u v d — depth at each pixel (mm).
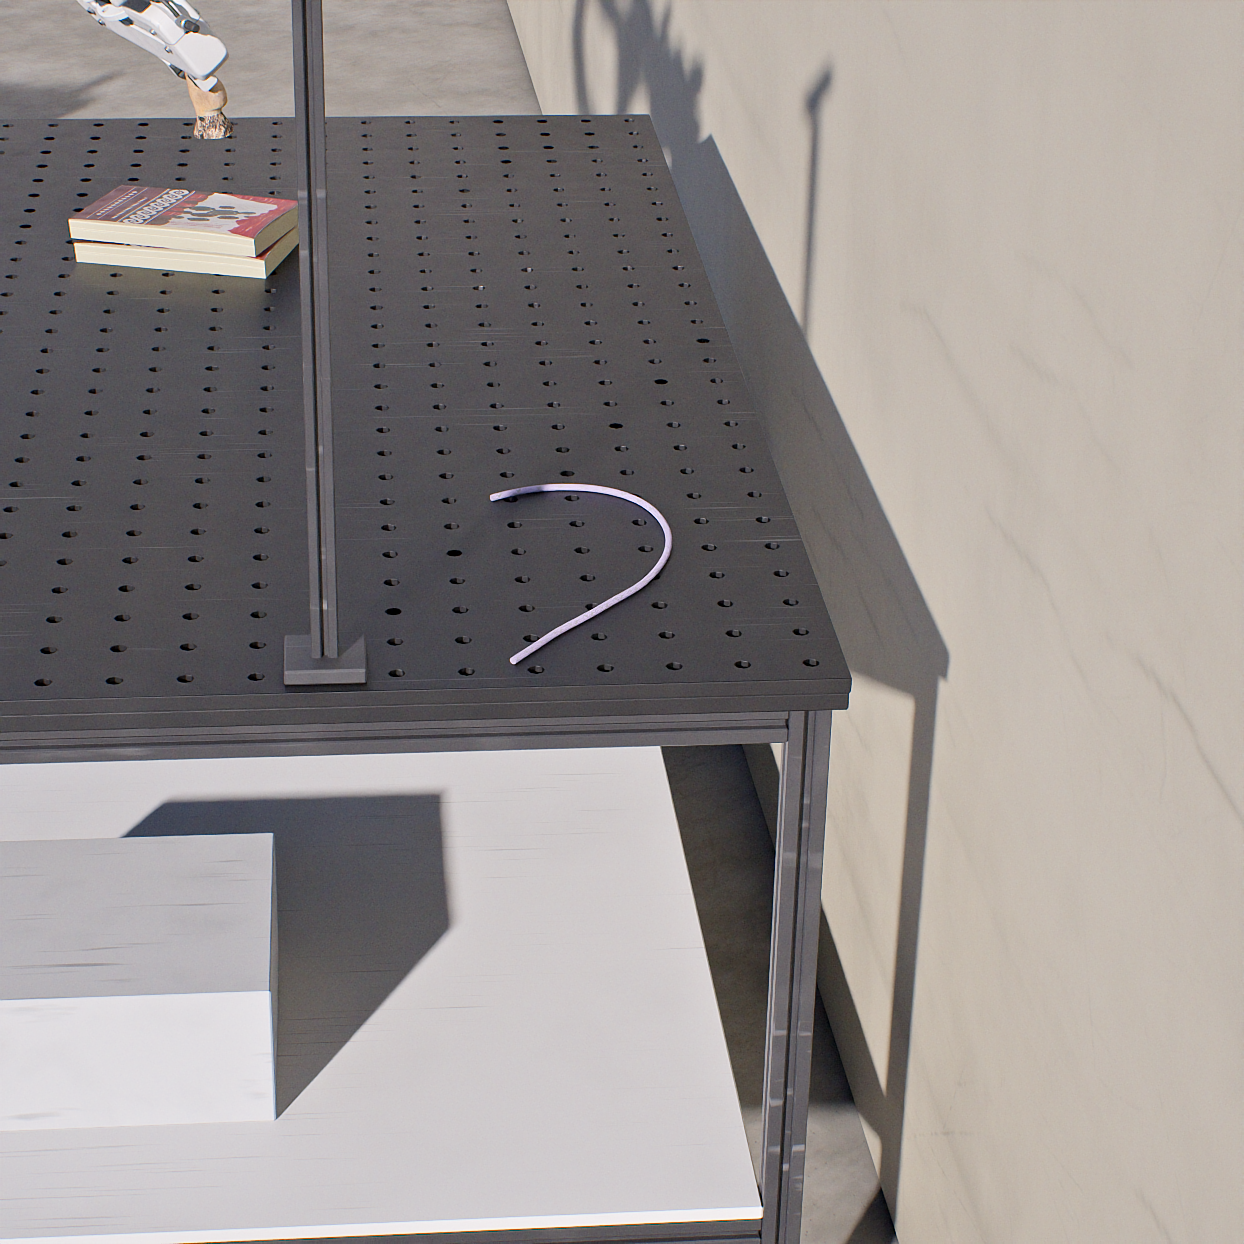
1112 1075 1931
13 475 2410
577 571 2264
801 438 3023
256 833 2848
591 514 2362
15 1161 2371
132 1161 2374
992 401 2198
